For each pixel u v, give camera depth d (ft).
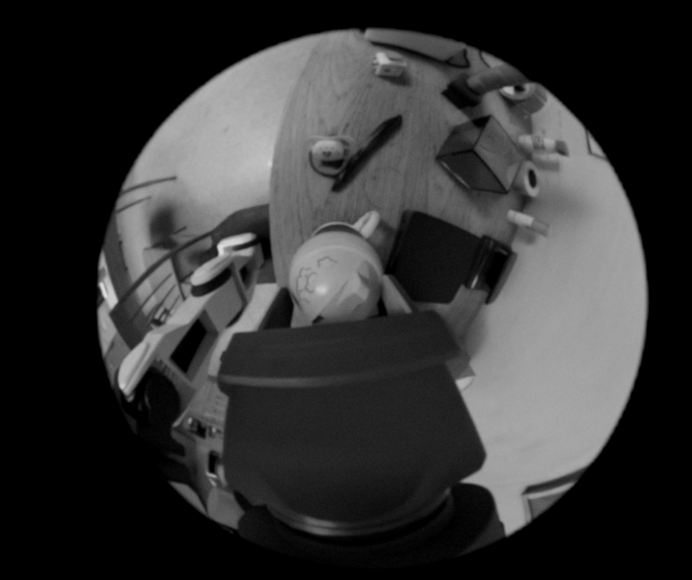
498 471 0.459
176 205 1.194
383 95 0.255
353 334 0.179
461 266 0.719
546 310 0.583
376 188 0.547
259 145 1.398
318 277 0.302
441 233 0.596
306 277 0.313
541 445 0.278
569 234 0.355
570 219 0.315
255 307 3.471
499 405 0.805
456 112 0.295
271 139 1.405
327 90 0.204
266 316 0.256
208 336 0.836
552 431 0.265
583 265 0.297
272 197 0.476
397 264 0.655
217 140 0.851
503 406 0.764
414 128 0.379
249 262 1.706
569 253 0.386
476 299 1.081
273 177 0.425
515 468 0.339
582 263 0.302
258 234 2.051
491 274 0.856
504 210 0.656
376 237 0.682
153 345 0.243
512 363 0.801
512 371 0.784
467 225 0.703
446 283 0.768
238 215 1.744
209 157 1.023
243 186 1.808
